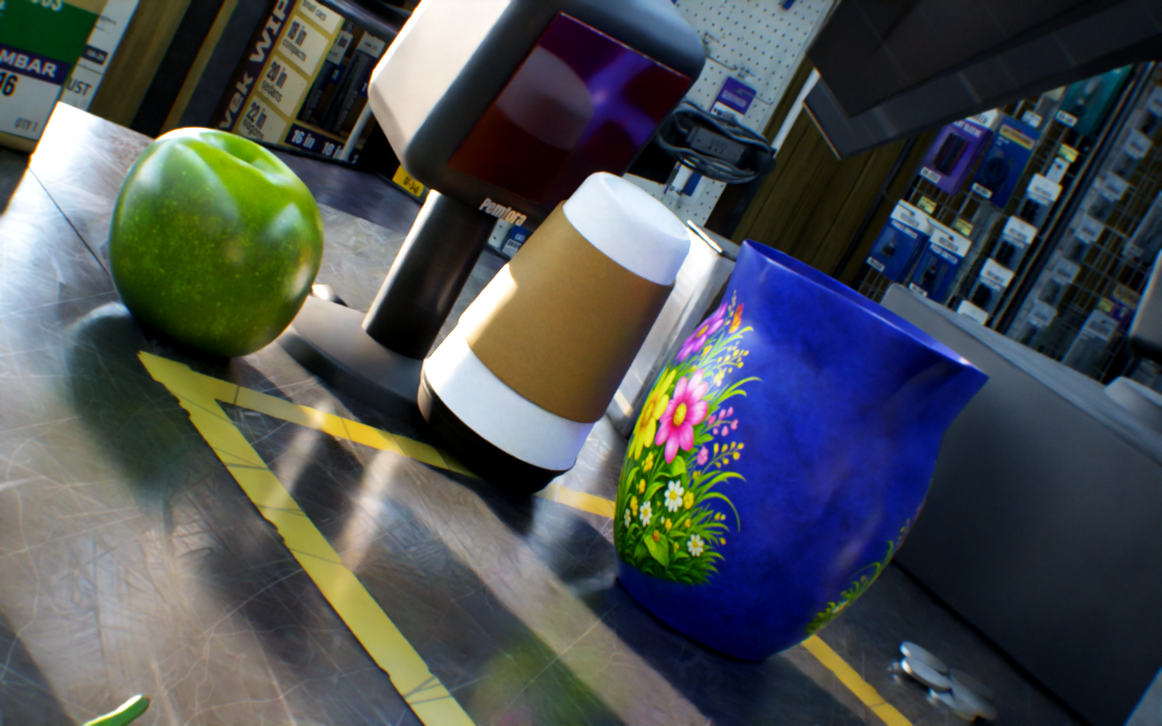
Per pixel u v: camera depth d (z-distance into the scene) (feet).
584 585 2.002
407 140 2.199
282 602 1.544
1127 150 13.059
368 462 2.014
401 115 2.221
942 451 2.871
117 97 14.124
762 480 1.909
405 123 2.210
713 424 1.935
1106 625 2.569
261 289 1.987
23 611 1.287
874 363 1.866
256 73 14.224
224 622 1.448
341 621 1.571
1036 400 2.762
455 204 2.280
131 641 1.334
